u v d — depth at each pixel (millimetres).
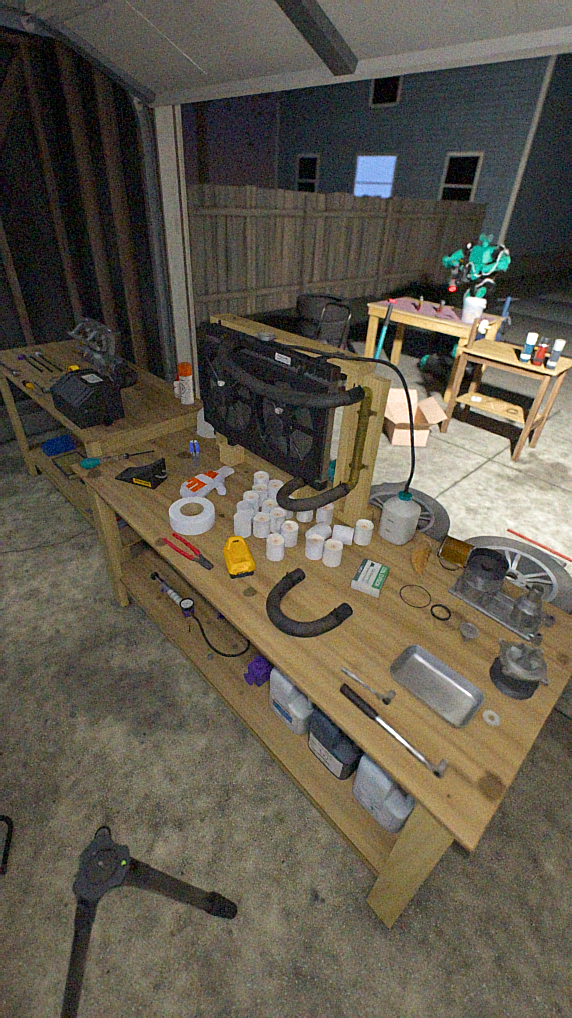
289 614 1239
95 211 2960
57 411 2108
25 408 3566
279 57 1445
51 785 1571
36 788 1561
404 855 1068
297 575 1313
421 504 2820
